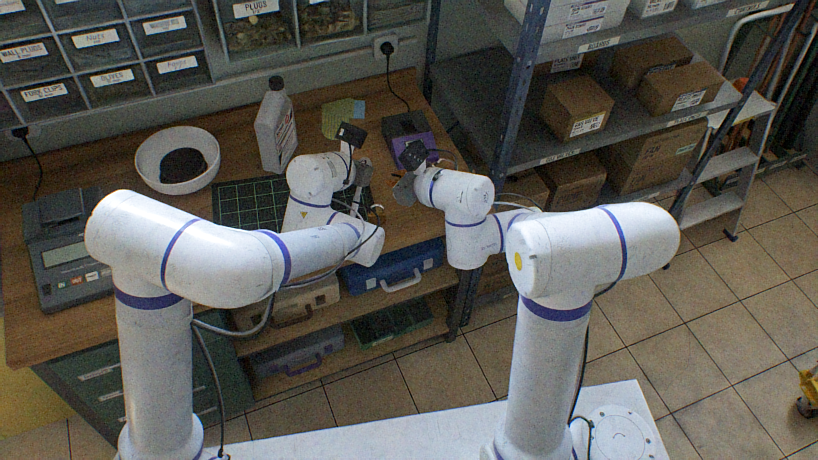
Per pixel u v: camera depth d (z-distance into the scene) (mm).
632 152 2130
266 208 1747
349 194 1793
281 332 1953
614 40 1547
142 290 940
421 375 2411
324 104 2002
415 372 2417
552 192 2117
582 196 2180
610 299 2661
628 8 1608
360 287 2010
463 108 1940
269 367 2176
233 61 1618
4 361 1808
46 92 1452
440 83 2007
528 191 2046
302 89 1966
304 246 1114
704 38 2607
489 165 1826
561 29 1487
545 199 2083
